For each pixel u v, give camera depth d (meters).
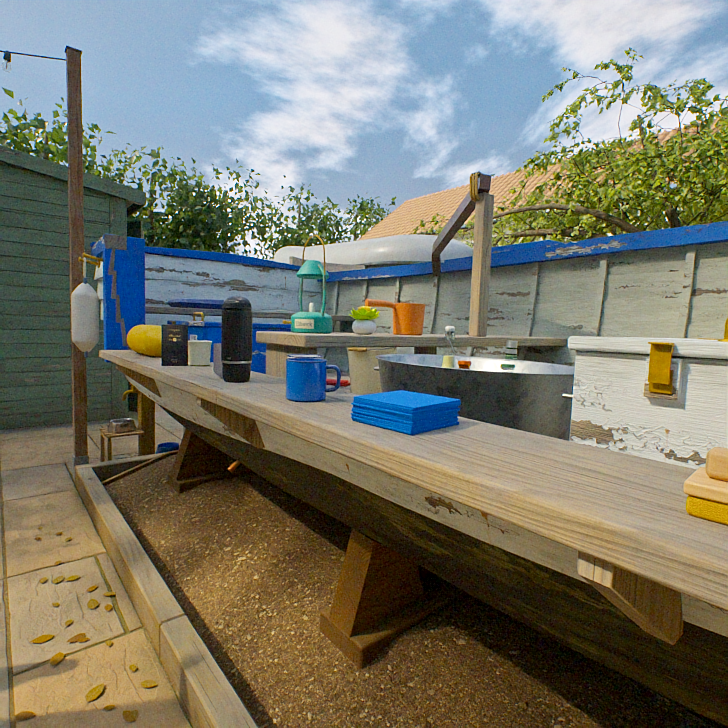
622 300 1.875
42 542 2.006
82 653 1.354
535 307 2.174
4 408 3.796
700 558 0.315
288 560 1.689
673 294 1.745
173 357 1.464
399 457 0.547
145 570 1.623
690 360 0.575
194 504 2.238
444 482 0.493
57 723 1.118
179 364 1.472
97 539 2.052
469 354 2.391
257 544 1.823
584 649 0.805
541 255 2.111
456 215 1.907
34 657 1.330
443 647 1.242
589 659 1.216
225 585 1.633
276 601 1.506
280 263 3.236
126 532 1.906
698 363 0.568
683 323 1.683
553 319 2.103
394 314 1.534
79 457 2.755
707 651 0.541
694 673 0.580
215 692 1.101
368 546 1.276
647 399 0.614
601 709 1.055
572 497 0.414
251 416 0.860
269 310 3.231
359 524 1.230
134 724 1.121
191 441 2.437
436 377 0.914
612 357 0.647
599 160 6.825
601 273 1.932
